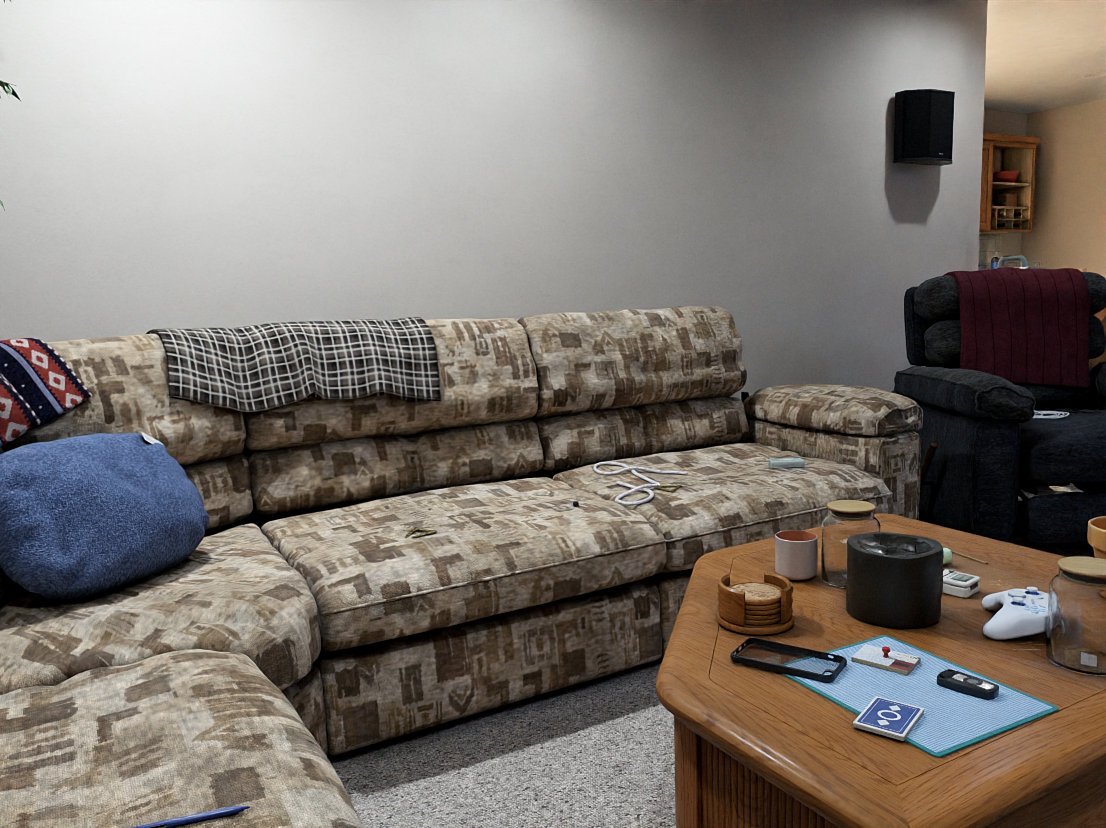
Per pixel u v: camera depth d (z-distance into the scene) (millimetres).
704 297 3771
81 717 1287
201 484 2276
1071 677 1241
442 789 1849
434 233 3125
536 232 3330
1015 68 6162
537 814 1750
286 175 2849
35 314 2542
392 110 3000
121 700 1340
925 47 4287
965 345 3565
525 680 2156
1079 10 4834
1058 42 5498
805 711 1169
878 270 4296
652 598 2347
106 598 1786
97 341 2140
